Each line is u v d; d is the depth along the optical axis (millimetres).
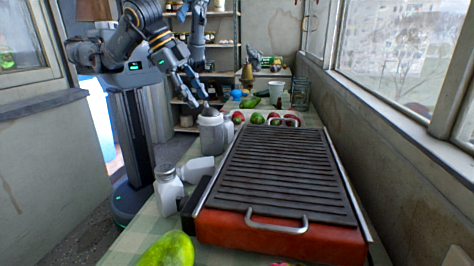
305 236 302
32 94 1272
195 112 2997
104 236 1425
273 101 1105
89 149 1583
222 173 421
